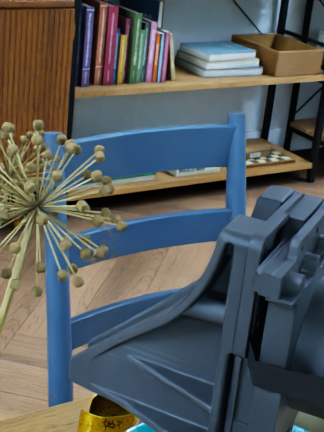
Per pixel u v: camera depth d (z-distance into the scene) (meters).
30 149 3.067
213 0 3.842
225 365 0.360
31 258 3.047
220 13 3.886
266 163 3.860
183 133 1.455
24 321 2.668
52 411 1.001
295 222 0.364
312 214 0.374
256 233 0.342
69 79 3.047
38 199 0.453
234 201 1.518
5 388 2.350
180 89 3.443
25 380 2.392
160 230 1.471
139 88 3.341
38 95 3.007
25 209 0.438
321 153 4.398
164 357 0.393
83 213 0.456
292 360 0.352
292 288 0.334
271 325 0.340
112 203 3.556
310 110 4.376
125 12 3.326
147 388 0.401
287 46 3.959
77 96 3.213
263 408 0.353
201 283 0.356
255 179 3.971
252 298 0.346
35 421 0.981
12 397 2.317
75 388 2.382
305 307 0.349
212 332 0.378
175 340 0.387
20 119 3.002
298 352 0.350
